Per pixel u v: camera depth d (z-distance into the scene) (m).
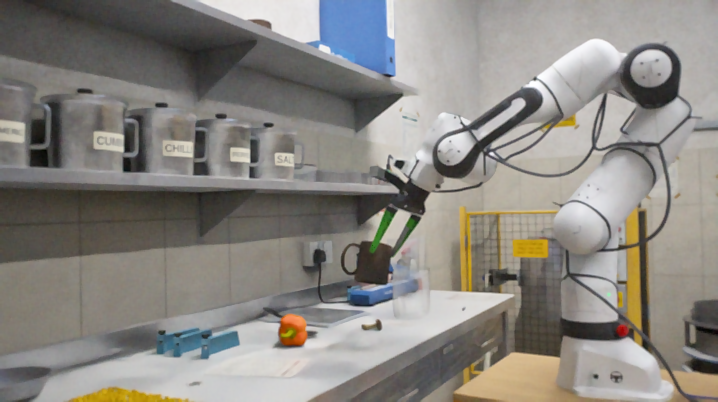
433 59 3.245
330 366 1.267
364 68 2.019
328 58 1.822
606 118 3.535
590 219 1.136
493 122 1.213
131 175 1.199
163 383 1.168
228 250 1.790
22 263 1.243
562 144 3.662
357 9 2.173
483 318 1.906
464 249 3.226
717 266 3.249
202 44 1.614
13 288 1.226
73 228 1.347
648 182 1.165
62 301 1.319
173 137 1.358
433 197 3.189
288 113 2.074
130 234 1.482
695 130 3.303
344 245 2.375
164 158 1.350
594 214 1.139
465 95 3.682
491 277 3.153
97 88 1.412
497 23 3.867
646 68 1.086
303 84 2.158
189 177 1.336
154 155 1.345
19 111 1.047
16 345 1.228
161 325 1.531
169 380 1.188
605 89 1.200
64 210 1.329
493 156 1.217
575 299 1.215
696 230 3.300
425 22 3.162
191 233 1.661
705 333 2.888
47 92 1.302
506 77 3.837
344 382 1.157
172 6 1.313
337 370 1.234
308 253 2.104
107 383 1.177
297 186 1.696
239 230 1.835
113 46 1.455
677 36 3.348
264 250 1.938
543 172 3.719
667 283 3.372
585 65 1.181
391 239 2.740
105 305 1.414
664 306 3.379
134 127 1.355
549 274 3.193
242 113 1.863
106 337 1.388
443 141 1.247
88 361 1.346
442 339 1.600
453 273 3.416
